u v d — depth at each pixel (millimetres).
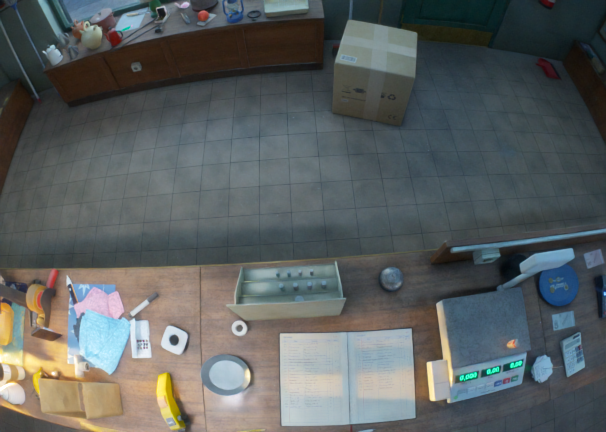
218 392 1017
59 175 2408
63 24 2313
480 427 1752
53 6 2087
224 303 1154
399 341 1102
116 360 1031
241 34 2380
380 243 2222
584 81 2764
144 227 2241
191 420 990
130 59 2404
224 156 2461
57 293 1136
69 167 2437
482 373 992
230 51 2534
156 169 2420
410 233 2250
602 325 1102
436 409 1016
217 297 1162
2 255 2112
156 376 1043
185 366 1064
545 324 1119
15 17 1899
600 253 1228
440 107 2674
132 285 1166
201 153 2471
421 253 1232
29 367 1000
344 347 1092
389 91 2274
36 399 949
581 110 2786
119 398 987
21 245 2156
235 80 2758
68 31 2408
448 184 2396
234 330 1098
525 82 2870
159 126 2576
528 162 2495
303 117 2600
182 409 1003
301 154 2470
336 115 2611
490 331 1017
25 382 971
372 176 2408
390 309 1154
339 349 1087
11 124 2437
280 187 2367
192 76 2702
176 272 1192
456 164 2463
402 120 2606
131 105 2677
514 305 1048
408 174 2420
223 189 2358
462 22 2789
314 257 2182
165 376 1008
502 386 1001
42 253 2139
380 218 2288
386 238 2235
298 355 1078
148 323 1115
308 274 1187
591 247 1240
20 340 1038
